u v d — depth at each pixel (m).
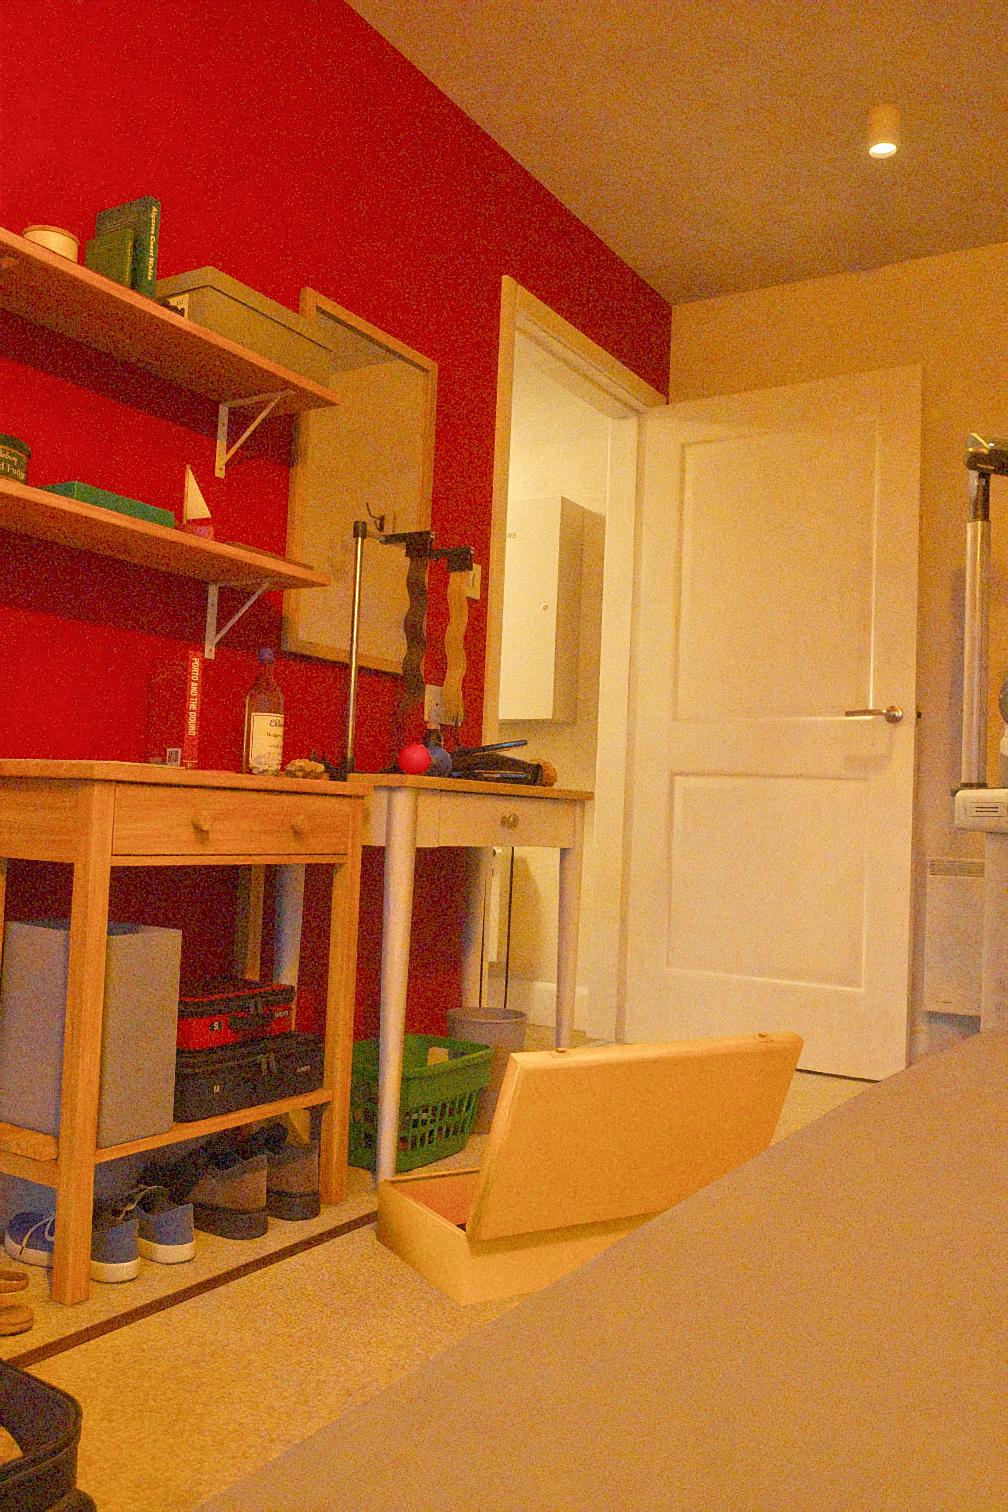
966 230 3.404
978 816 2.527
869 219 3.370
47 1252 1.756
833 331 3.711
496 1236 1.691
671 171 3.168
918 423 3.360
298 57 2.420
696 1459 0.304
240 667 2.304
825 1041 3.393
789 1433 0.320
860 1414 0.332
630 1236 0.455
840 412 3.486
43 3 1.902
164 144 2.123
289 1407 1.378
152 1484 1.205
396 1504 0.272
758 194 3.265
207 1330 1.574
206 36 2.205
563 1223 1.746
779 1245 0.460
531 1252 1.753
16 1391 1.128
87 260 1.953
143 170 2.084
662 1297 0.401
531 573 4.023
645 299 3.827
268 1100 1.992
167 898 2.153
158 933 1.775
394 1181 1.959
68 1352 1.489
